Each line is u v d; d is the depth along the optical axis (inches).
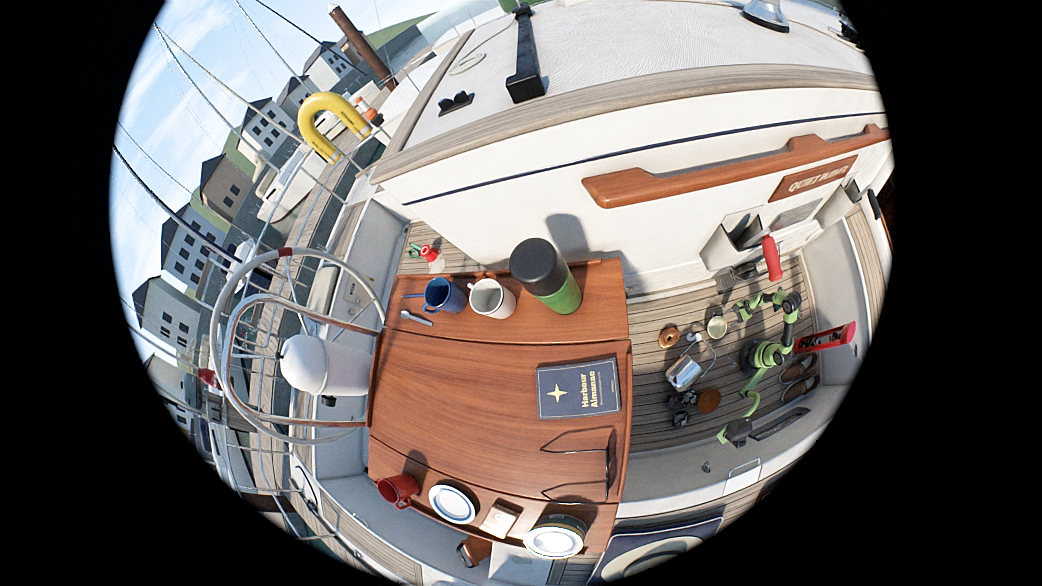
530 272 11.62
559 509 7.58
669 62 9.48
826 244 14.46
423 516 19.61
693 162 11.07
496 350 19.33
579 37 15.34
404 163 13.46
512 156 12.31
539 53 15.96
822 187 9.15
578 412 13.08
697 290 34.08
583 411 12.99
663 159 11.29
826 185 8.71
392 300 27.80
